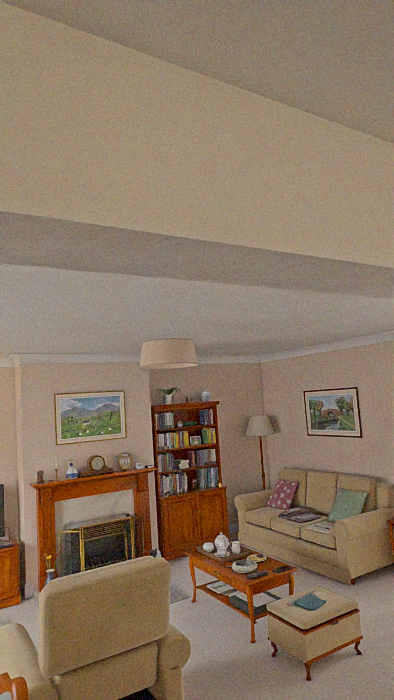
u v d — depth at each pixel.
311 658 3.037
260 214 0.918
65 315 3.058
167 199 0.810
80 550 4.627
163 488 5.689
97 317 3.197
